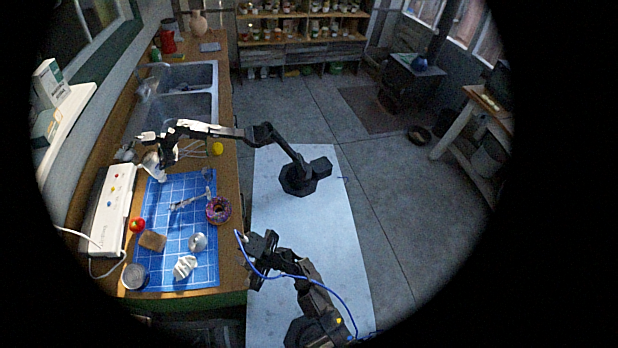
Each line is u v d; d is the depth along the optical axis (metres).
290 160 1.202
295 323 0.655
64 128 0.470
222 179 0.899
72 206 0.654
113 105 1.086
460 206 1.696
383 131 2.394
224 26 2.805
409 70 2.240
